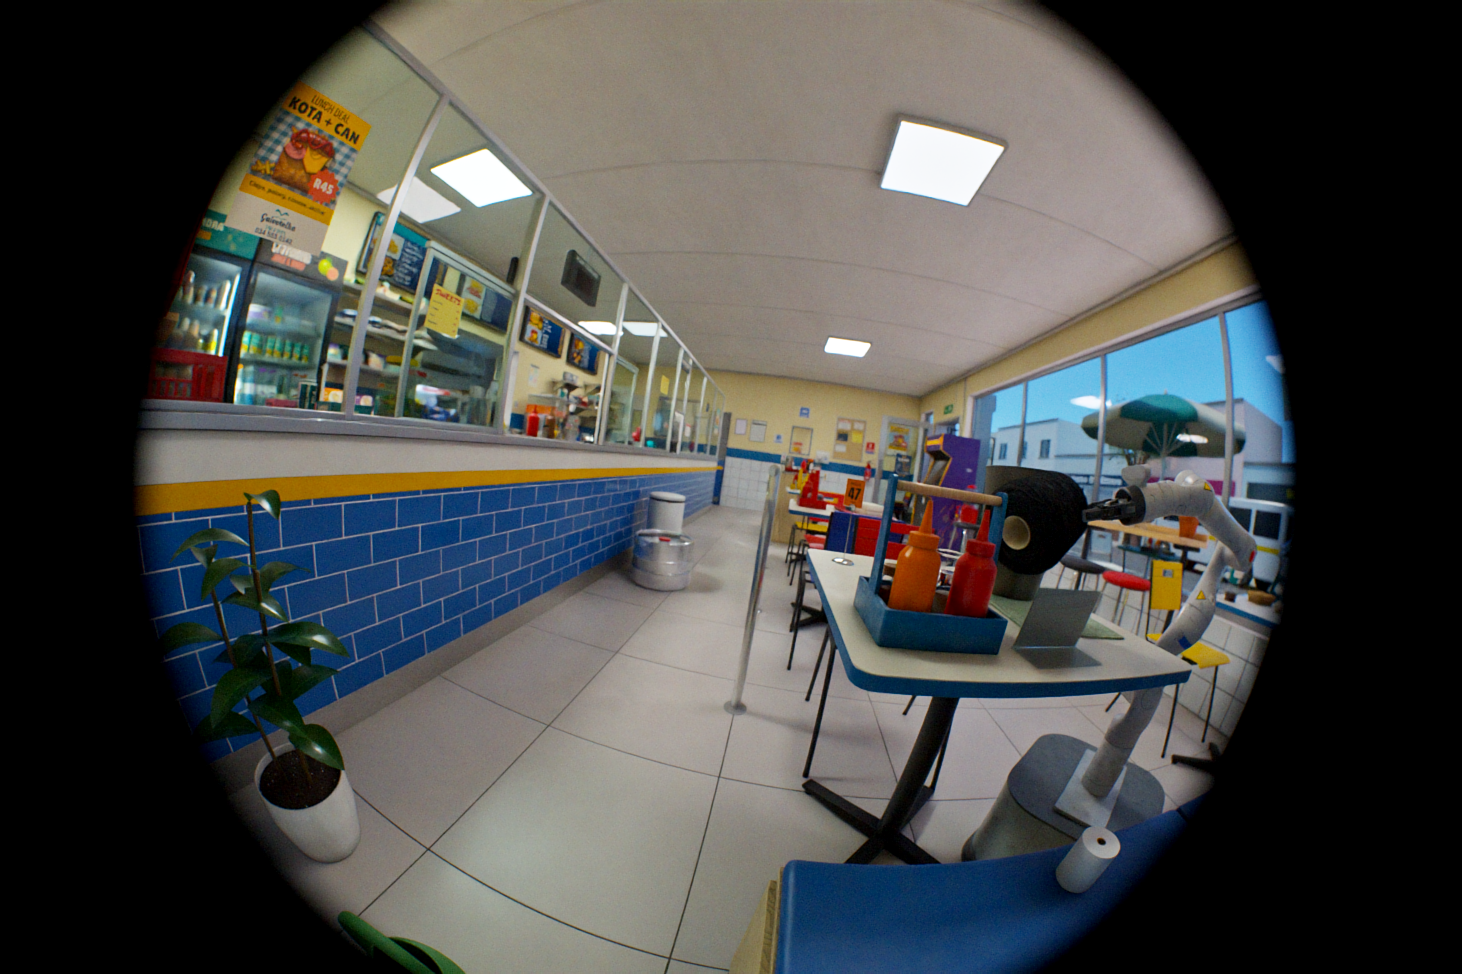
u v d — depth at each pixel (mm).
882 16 761
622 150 1864
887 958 219
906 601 489
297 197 451
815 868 370
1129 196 1043
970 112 1108
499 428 1469
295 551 657
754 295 3965
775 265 3216
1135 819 373
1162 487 449
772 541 4896
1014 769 681
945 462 4693
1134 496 474
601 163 1990
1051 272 2096
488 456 1418
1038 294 2457
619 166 2021
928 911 276
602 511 2576
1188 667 323
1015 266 2223
